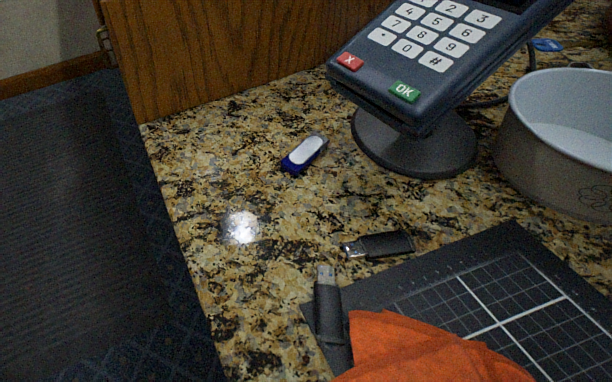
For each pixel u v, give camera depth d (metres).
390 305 0.252
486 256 0.268
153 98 0.400
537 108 0.337
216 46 0.387
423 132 0.251
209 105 0.429
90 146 1.447
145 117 0.413
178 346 0.906
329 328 0.239
